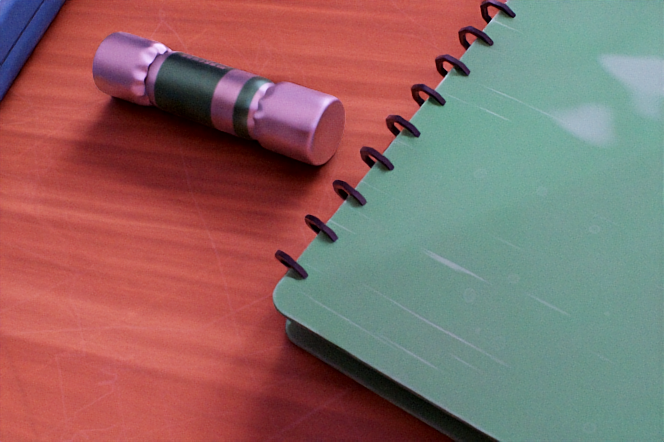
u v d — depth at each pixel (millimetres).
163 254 186
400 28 208
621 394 145
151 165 199
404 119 178
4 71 210
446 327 155
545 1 190
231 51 213
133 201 194
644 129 170
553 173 168
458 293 158
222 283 181
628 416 143
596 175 166
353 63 205
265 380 169
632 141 169
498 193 168
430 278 161
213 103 190
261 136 187
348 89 201
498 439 144
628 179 165
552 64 181
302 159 186
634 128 171
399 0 213
